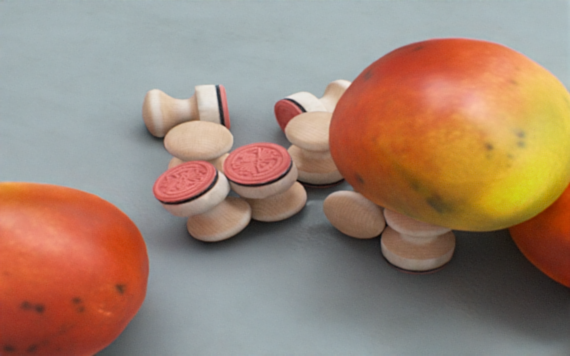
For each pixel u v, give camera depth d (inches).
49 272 19.43
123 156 27.57
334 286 23.76
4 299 19.18
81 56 31.34
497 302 23.29
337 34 32.06
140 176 26.91
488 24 32.36
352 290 23.65
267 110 29.05
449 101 19.32
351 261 24.37
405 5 33.33
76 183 26.74
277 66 30.75
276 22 32.66
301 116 25.79
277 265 24.31
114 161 27.41
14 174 27.06
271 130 28.34
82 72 30.67
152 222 25.54
